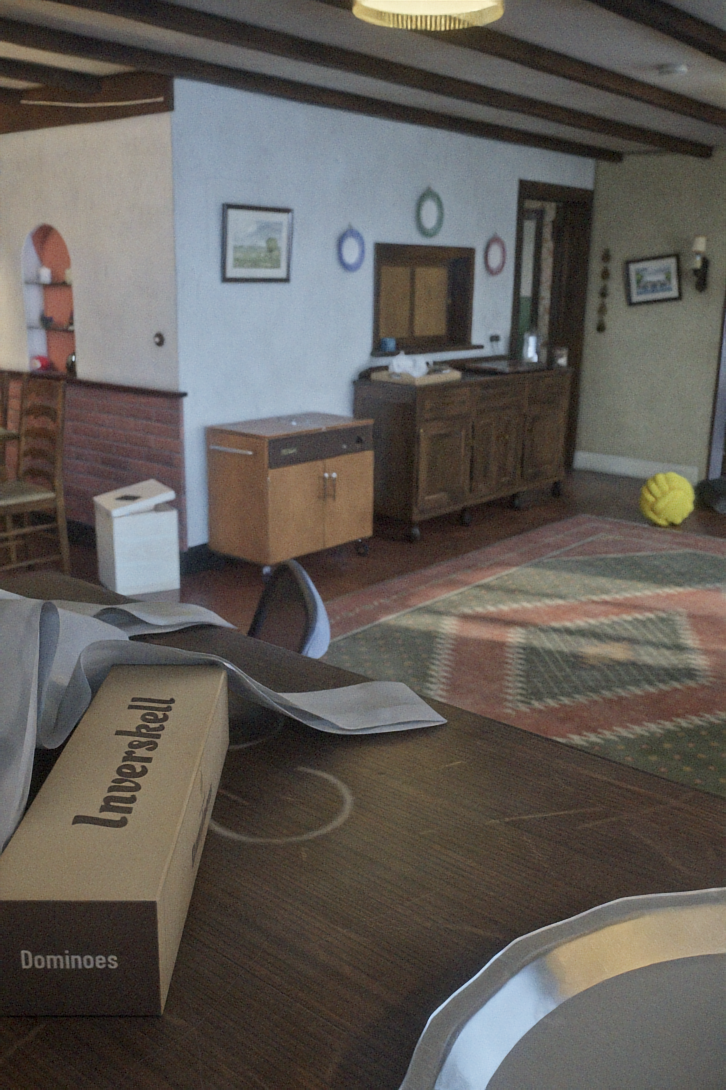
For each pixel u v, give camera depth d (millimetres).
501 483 6197
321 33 3706
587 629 4271
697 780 3008
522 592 4752
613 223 7286
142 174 4602
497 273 6547
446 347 6116
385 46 3901
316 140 5115
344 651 3977
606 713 3456
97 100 4659
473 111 5437
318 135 5119
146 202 4620
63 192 4994
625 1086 290
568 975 329
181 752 399
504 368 6085
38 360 5410
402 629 4232
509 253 6643
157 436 4857
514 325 6832
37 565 5061
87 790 369
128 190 4684
